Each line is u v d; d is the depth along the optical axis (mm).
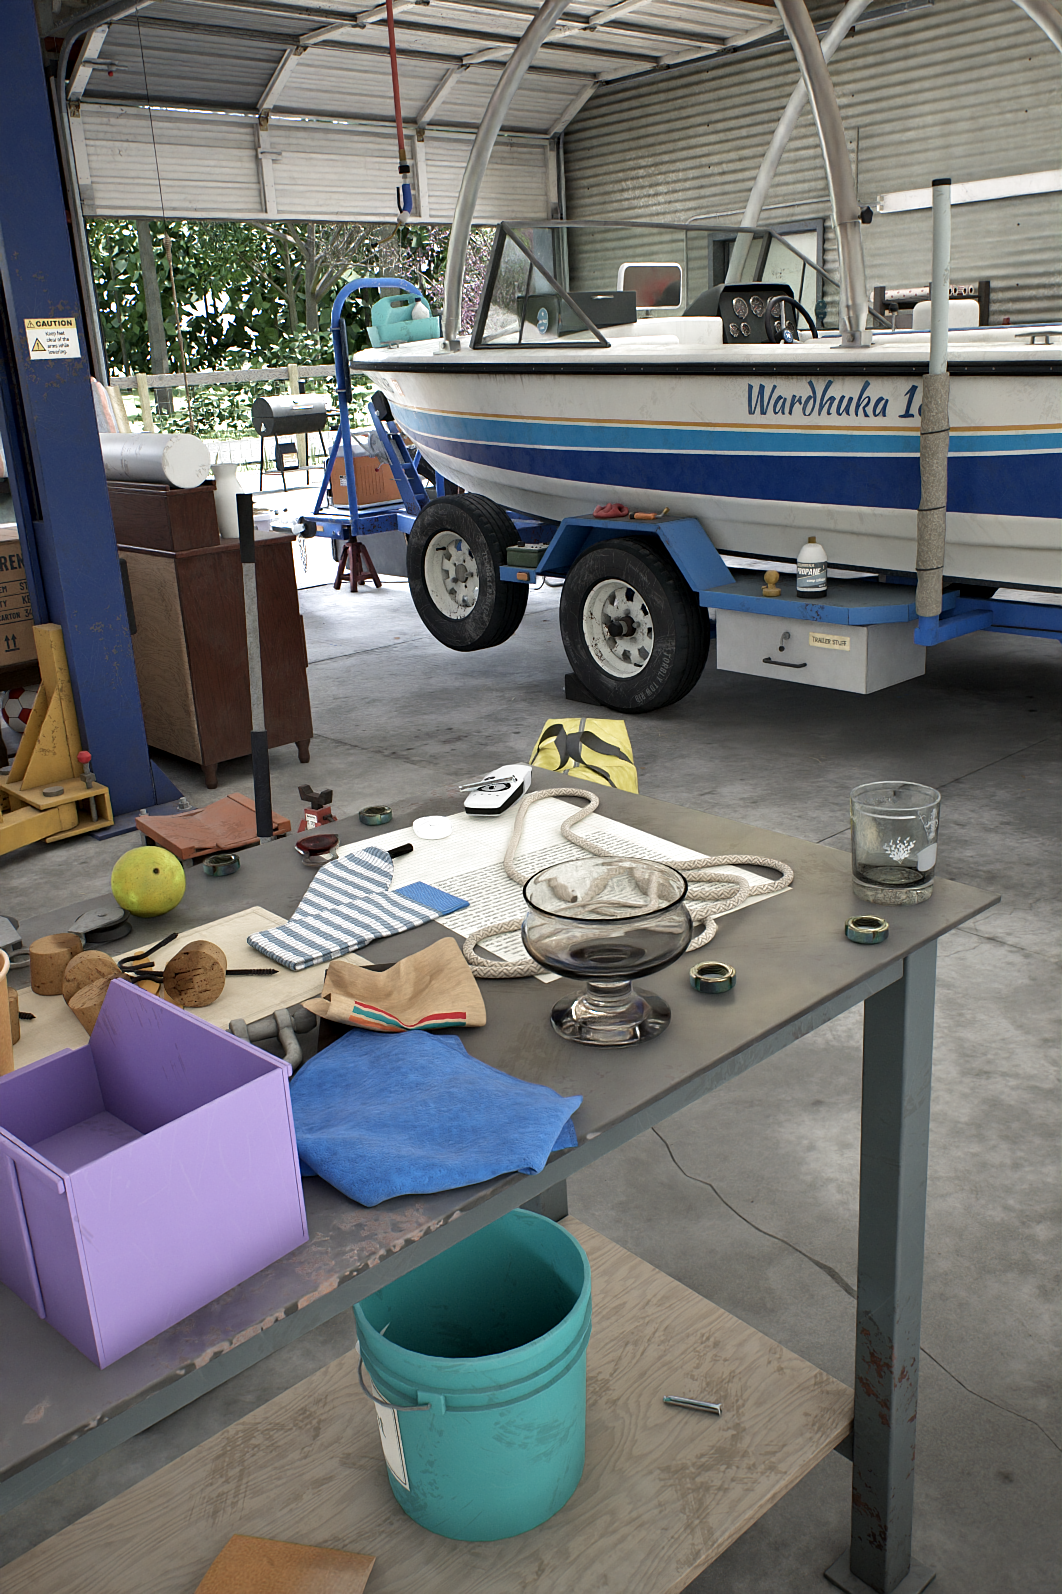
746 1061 1095
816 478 4348
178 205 8509
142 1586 1304
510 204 10266
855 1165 2266
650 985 1107
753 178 9294
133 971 1167
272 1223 786
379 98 9075
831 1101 2459
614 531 5142
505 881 1340
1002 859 3525
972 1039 2645
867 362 4055
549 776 1663
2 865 3889
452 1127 884
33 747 4175
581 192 10478
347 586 8352
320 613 7506
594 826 1480
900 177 8491
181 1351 724
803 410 4292
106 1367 716
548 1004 1085
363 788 4403
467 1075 949
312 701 5569
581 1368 1349
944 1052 2603
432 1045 984
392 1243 803
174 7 7363
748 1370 1533
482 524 5444
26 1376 712
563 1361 1303
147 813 4164
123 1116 940
